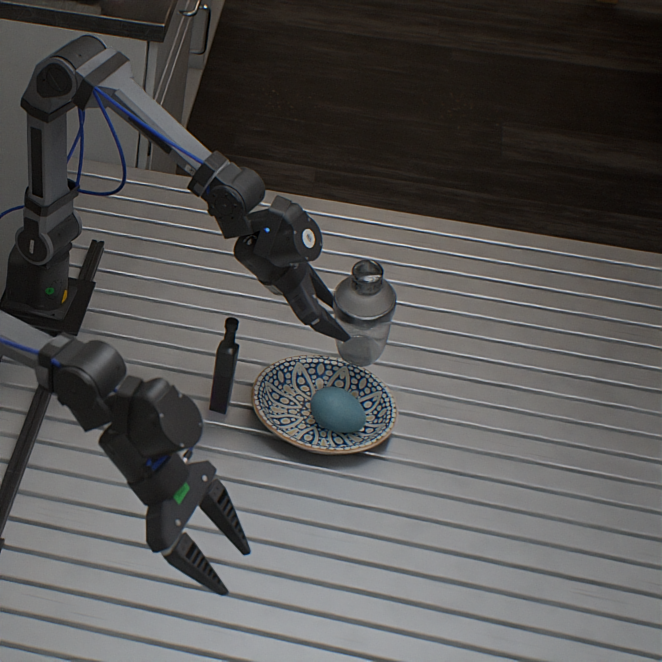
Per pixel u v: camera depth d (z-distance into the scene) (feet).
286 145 13.983
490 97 14.709
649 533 6.957
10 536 6.776
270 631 6.447
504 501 7.062
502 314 8.063
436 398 7.559
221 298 8.071
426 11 15.901
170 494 5.423
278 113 14.376
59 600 6.520
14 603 6.499
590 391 7.644
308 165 13.757
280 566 6.712
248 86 14.710
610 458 7.300
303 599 6.581
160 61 9.968
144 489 5.433
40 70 6.932
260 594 6.590
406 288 8.194
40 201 7.403
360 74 14.943
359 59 15.152
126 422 5.308
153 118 6.813
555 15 15.914
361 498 7.035
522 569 6.801
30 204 7.400
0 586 6.564
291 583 6.643
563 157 13.991
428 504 7.026
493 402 7.555
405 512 6.986
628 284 8.313
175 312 7.970
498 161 13.909
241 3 15.900
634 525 6.989
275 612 6.521
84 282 7.985
